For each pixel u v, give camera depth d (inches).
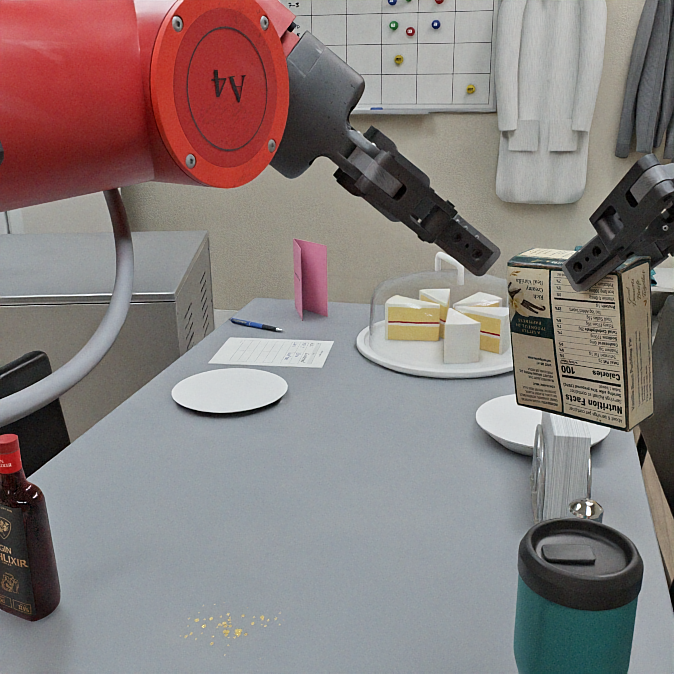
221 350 57.00
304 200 138.93
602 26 114.51
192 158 12.42
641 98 116.39
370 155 17.72
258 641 28.11
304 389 50.06
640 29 114.78
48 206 115.00
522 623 21.71
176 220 146.11
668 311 55.50
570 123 120.23
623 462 40.45
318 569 32.11
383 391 49.62
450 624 28.86
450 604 29.93
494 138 127.91
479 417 43.39
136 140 11.97
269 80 13.57
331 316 64.65
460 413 46.36
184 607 29.93
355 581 31.33
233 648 27.79
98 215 128.21
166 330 64.37
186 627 28.86
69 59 10.78
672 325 53.81
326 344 57.99
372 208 136.41
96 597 30.55
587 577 20.06
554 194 125.01
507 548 33.36
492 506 36.55
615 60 120.09
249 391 49.64
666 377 52.88
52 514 36.30
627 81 118.47
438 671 26.63
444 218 17.81
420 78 127.23
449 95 126.96
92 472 40.04
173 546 33.76
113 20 11.64
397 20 125.34
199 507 36.74
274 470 40.04
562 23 116.41
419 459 40.99
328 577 31.60
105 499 37.51
